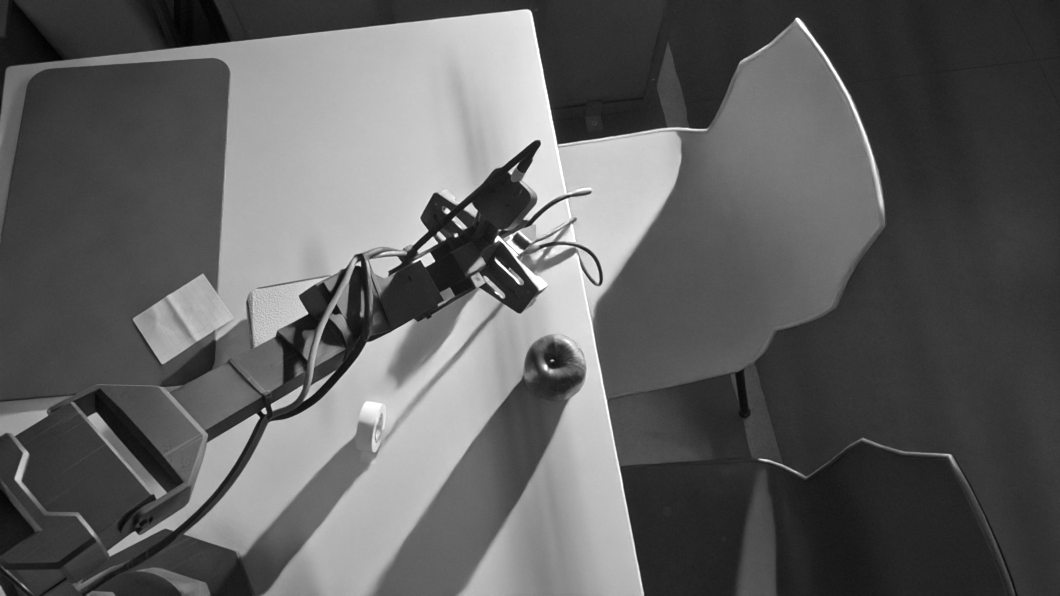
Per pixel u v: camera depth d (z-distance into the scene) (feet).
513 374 3.122
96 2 5.054
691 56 6.723
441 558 2.857
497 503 2.934
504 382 3.109
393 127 3.548
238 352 3.137
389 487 2.949
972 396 5.634
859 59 6.743
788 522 3.790
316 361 2.037
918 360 5.729
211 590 2.773
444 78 3.654
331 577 2.826
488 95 3.623
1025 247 6.092
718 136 4.395
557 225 3.376
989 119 6.534
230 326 3.177
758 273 4.204
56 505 1.583
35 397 3.040
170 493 1.670
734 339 4.141
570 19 5.385
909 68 6.716
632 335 4.175
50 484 1.603
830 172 3.589
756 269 4.220
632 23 5.522
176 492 1.676
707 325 4.202
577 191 2.953
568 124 6.441
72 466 1.633
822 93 3.565
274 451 2.992
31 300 3.190
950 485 2.864
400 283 2.292
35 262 3.253
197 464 1.738
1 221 3.336
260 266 3.279
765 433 5.504
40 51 5.359
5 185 3.401
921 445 5.494
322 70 3.658
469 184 3.443
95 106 3.545
